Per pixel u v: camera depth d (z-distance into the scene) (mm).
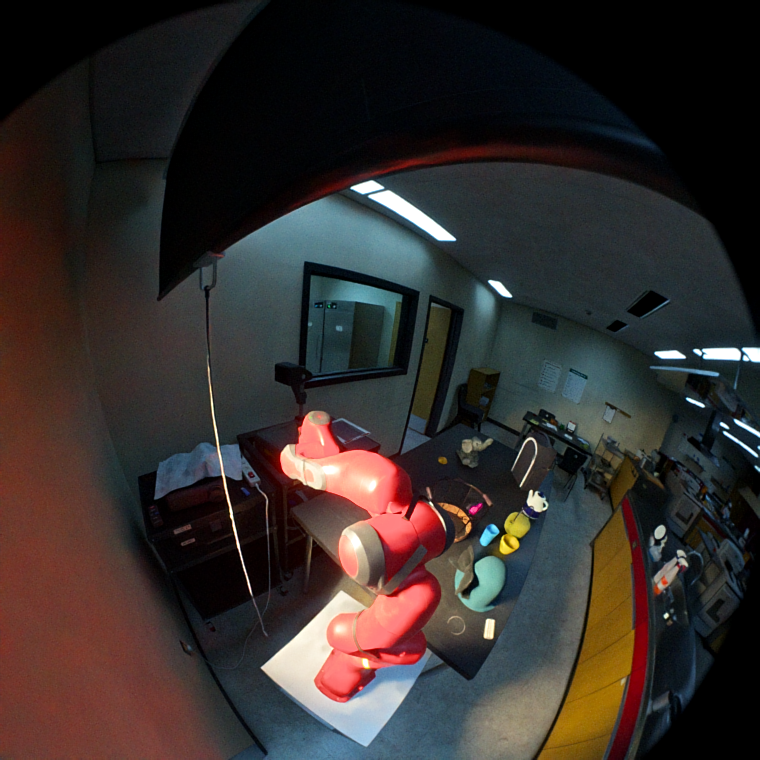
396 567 342
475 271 2540
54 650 143
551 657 916
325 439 714
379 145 53
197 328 1219
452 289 2543
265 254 1225
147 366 1135
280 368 1254
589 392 2897
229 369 1459
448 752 568
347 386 2168
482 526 1141
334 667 590
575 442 2678
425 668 1132
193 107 232
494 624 666
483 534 1025
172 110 246
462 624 694
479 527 1136
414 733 741
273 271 1312
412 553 350
